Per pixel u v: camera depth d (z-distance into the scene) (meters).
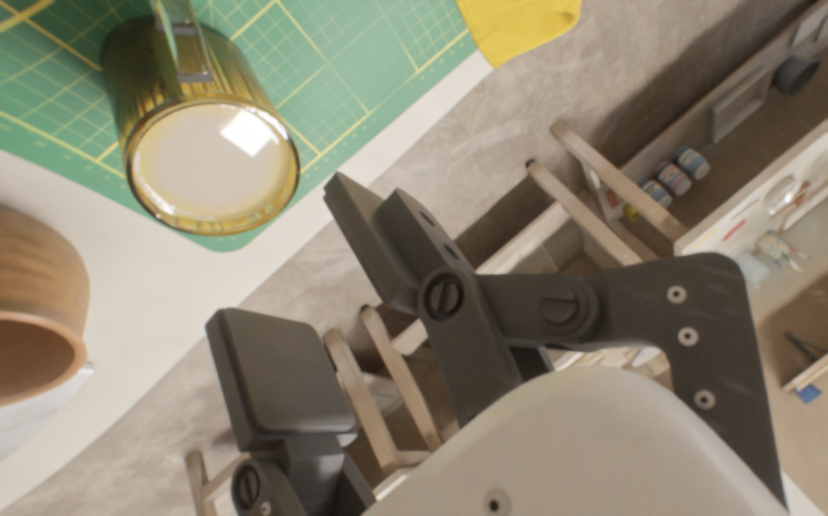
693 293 0.068
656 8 1.642
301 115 0.321
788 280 1.823
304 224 0.396
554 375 0.056
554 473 0.051
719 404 0.063
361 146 0.365
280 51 0.283
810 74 1.955
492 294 0.083
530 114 1.704
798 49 1.919
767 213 1.608
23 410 0.374
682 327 0.067
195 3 0.243
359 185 0.110
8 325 0.291
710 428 0.062
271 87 0.296
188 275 0.371
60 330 0.239
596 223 1.655
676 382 0.066
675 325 0.068
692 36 1.860
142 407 1.751
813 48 1.980
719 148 2.115
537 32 0.369
